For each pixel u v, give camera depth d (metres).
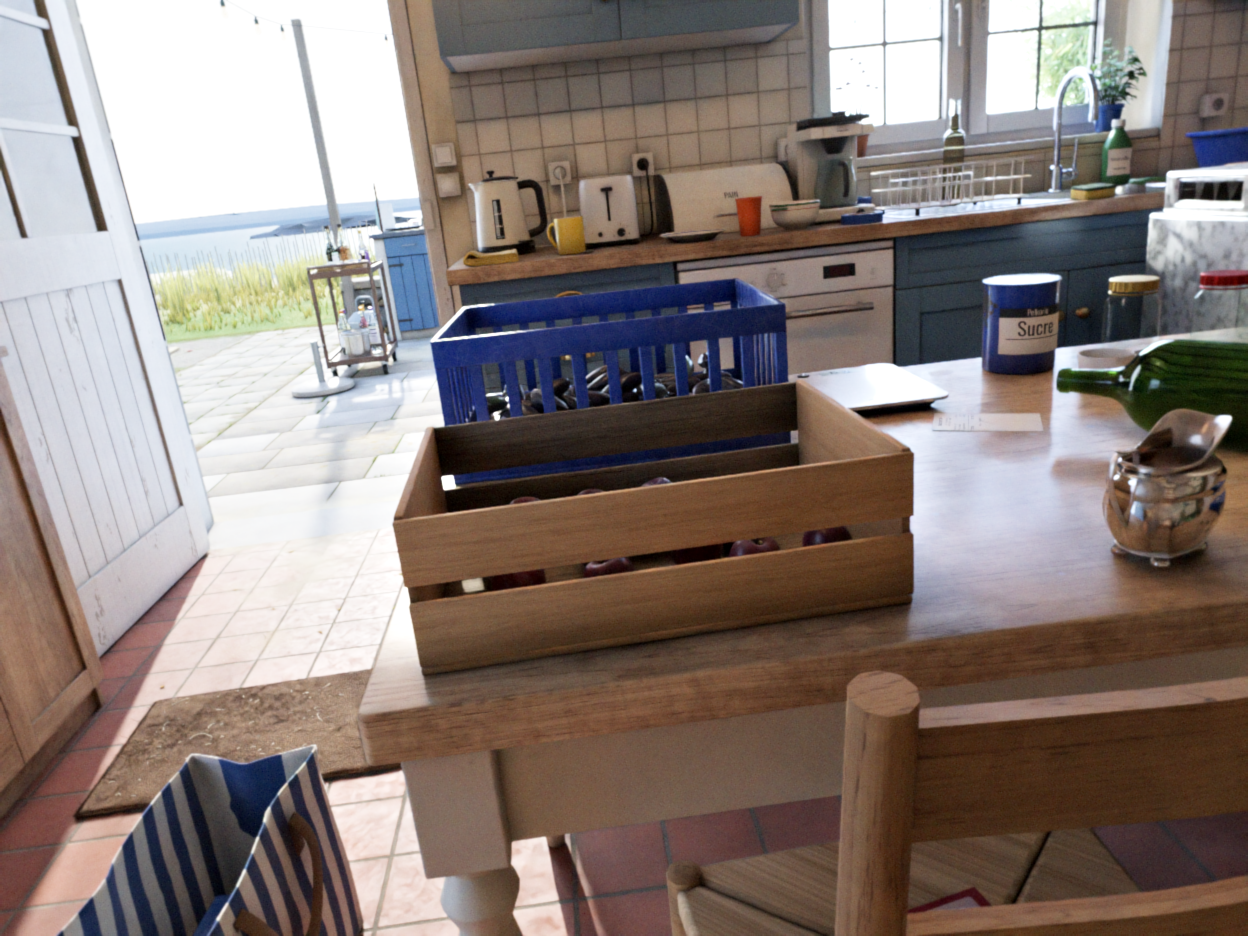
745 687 0.588
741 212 2.323
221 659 2.284
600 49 2.517
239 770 1.257
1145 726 0.323
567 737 0.588
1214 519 0.644
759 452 0.850
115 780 1.805
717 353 0.988
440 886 1.446
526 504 0.581
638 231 2.495
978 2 2.876
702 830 1.509
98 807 1.724
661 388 1.077
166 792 1.214
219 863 1.334
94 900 1.039
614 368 0.987
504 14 2.350
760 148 2.813
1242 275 1.198
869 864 0.337
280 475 3.884
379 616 2.432
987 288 1.245
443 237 2.824
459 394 1.112
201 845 1.292
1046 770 0.329
